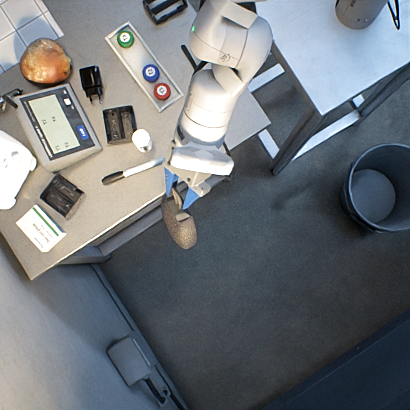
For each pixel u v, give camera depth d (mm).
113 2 1120
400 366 1369
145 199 1083
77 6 1120
